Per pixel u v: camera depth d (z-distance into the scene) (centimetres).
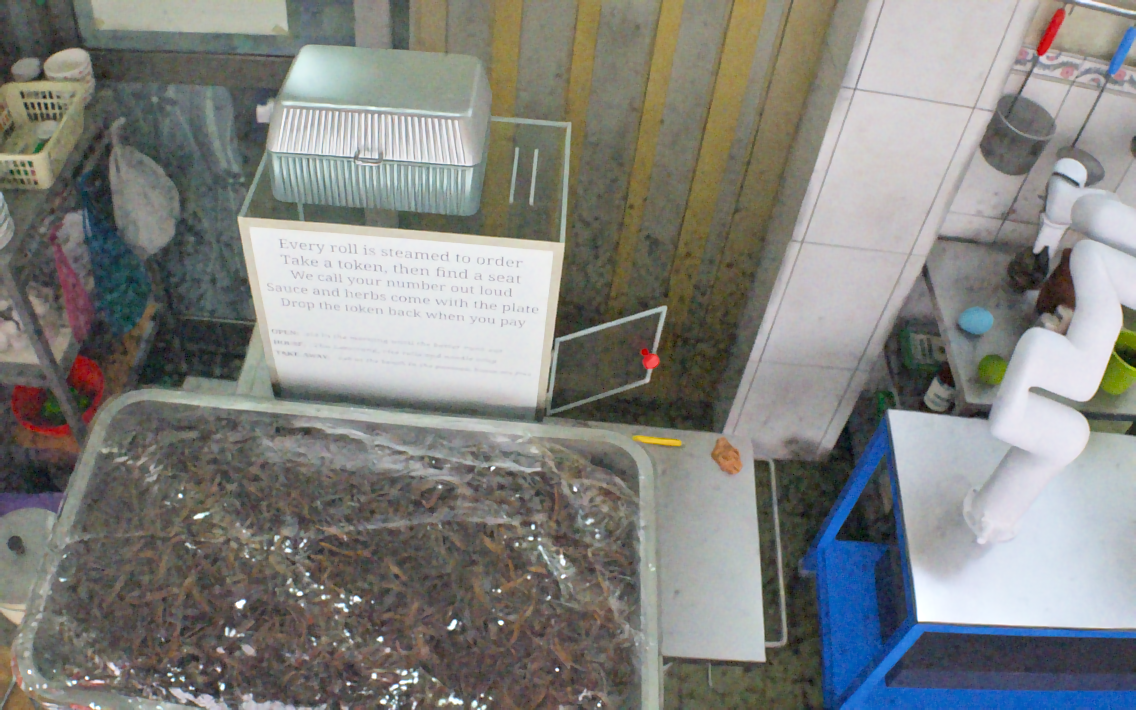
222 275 251.9
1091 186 212.8
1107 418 193.7
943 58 170.8
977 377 194.6
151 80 203.6
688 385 272.9
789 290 218.0
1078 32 182.4
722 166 215.0
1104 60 186.6
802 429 257.1
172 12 191.6
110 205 213.1
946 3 162.1
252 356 127.1
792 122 205.3
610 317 252.7
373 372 112.7
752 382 242.7
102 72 201.4
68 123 173.6
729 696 219.8
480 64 96.4
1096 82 190.8
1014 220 222.0
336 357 110.8
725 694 220.0
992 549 169.9
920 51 170.0
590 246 236.3
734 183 220.6
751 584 166.6
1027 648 199.3
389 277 101.0
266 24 194.9
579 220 230.1
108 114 196.0
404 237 96.6
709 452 184.7
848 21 174.1
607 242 235.2
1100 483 182.7
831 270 213.0
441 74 94.0
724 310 249.9
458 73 94.4
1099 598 164.5
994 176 212.3
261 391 123.5
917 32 167.0
